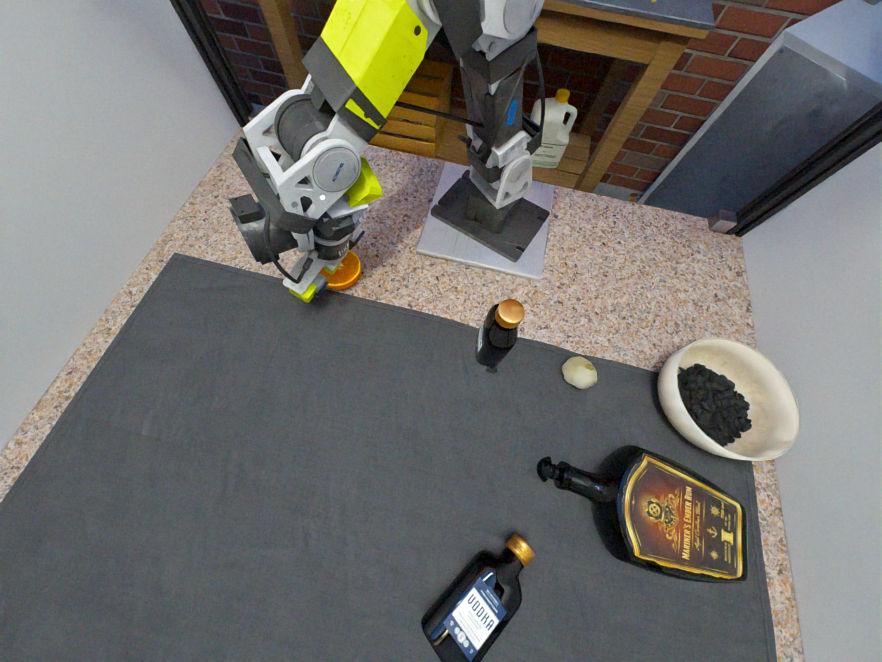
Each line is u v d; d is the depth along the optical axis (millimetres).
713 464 432
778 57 797
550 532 391
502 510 396
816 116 794
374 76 234
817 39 756
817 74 760
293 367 461
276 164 286
